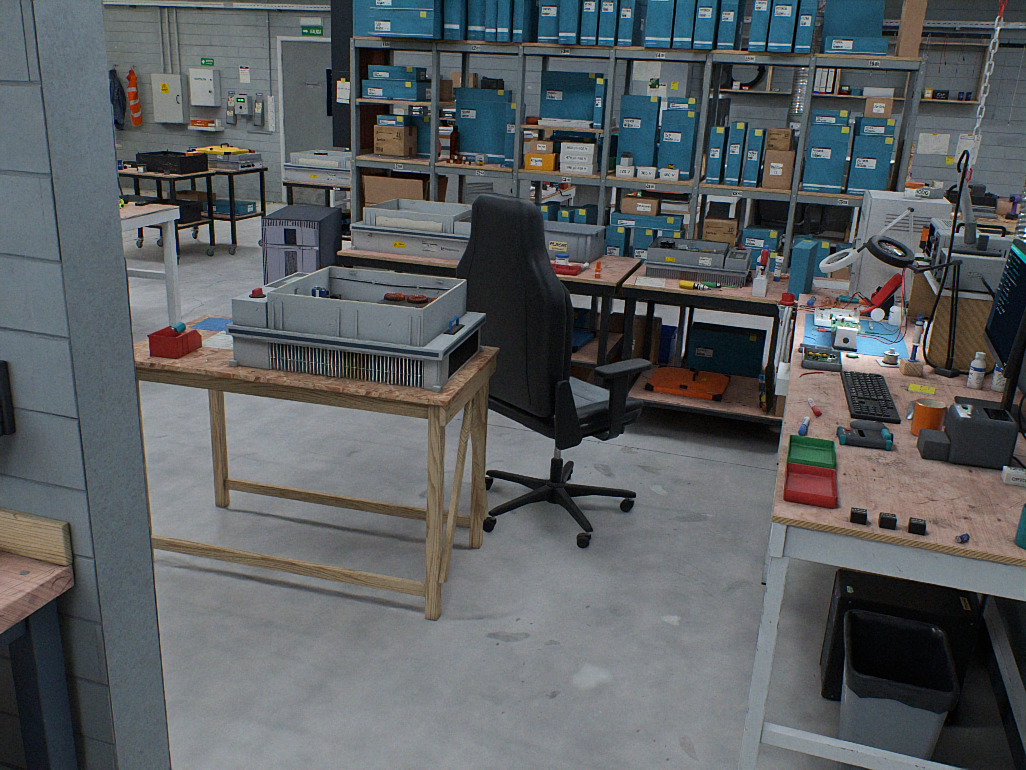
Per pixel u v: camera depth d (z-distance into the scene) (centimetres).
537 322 320.7
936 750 256.9
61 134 139.1
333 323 287.7
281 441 446.5
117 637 167.9
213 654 283.3
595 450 454.2
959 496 216.2
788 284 432.6
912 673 248.2
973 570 193.4
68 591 163.2
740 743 255.9
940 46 940.1
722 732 259.9
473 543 353.9
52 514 158.7
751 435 483.8
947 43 920.0
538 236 317.9
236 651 285.3
